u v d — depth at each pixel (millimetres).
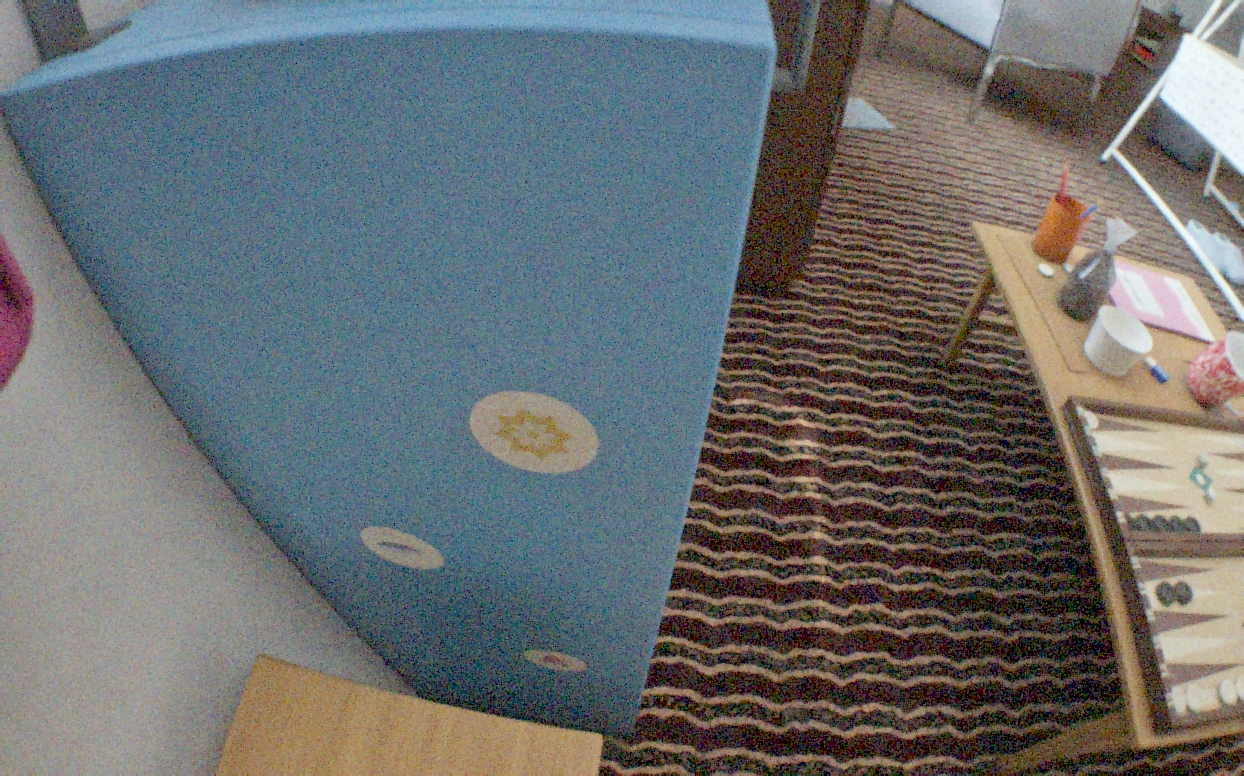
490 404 225
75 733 198
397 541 334
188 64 132
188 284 199
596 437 231
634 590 334
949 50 2616
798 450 976
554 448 240
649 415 218
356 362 219
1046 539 863
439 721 287
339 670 484
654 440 228
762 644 767
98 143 153
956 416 1030
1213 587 475
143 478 255
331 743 273
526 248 170
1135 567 481
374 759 270
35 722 175
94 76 134
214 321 213
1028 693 701
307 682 293
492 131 144
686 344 190
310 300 197
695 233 159
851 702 711
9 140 151
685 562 845
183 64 132
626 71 128
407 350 210
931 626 777
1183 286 857
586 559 312
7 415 172
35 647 182
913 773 644
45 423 192
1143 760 610
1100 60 1749
